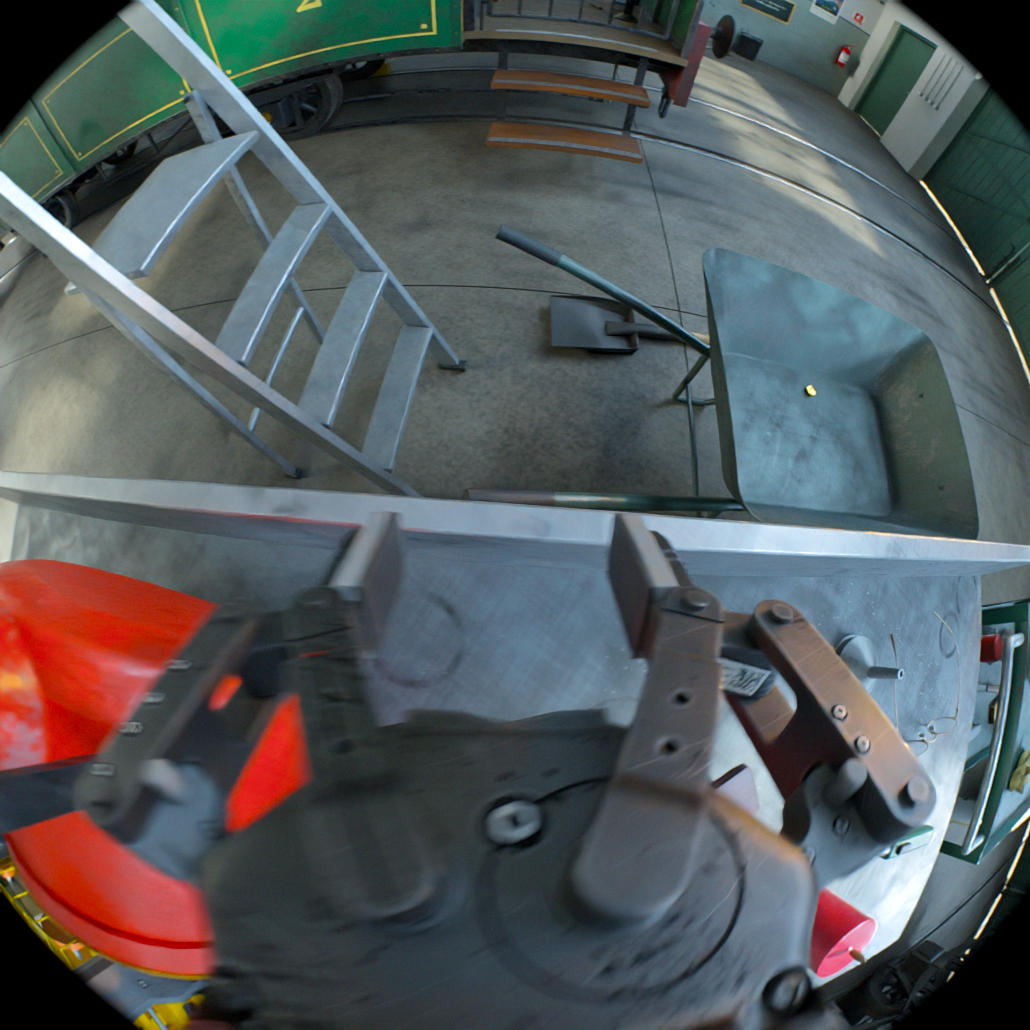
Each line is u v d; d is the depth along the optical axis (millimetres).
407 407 1055
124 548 325
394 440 1031
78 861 55
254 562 332
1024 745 300
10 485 212
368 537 106
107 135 820
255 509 222
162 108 864
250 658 74
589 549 243
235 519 235
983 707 654
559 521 228
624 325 1352
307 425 758
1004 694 313
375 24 819
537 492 690
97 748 78
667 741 50
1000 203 1311
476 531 225
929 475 814
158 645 110
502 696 319
